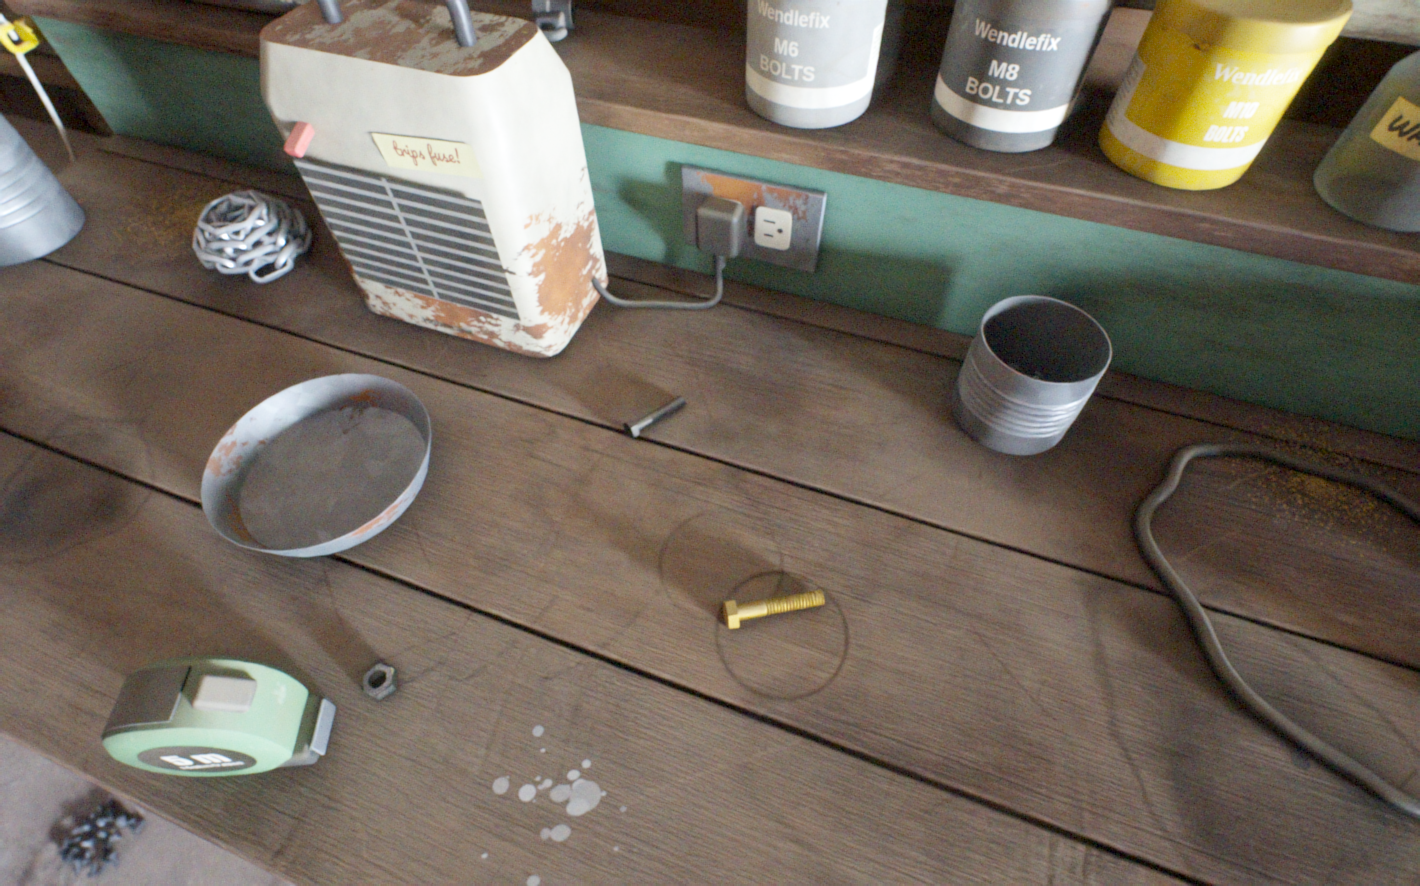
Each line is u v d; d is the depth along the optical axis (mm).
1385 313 435
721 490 475
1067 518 460
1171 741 375
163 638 415
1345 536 450
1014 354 523
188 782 367
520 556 446
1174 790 361
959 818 354
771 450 495
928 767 369
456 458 493
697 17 668
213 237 597
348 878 340
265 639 414
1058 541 449
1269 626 418
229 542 454
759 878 339
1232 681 386
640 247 614
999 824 352
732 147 494
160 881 1115
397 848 348
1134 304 490
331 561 445
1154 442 497
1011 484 476
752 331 568
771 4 428
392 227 484
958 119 458
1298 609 420
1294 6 369
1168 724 381
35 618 423
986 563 440
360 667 403
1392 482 475
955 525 457
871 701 389
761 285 598
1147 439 498
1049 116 441
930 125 481
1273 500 467
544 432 507
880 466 486
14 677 402
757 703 389
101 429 512
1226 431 502
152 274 618
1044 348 508
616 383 535
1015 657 404
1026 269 499
